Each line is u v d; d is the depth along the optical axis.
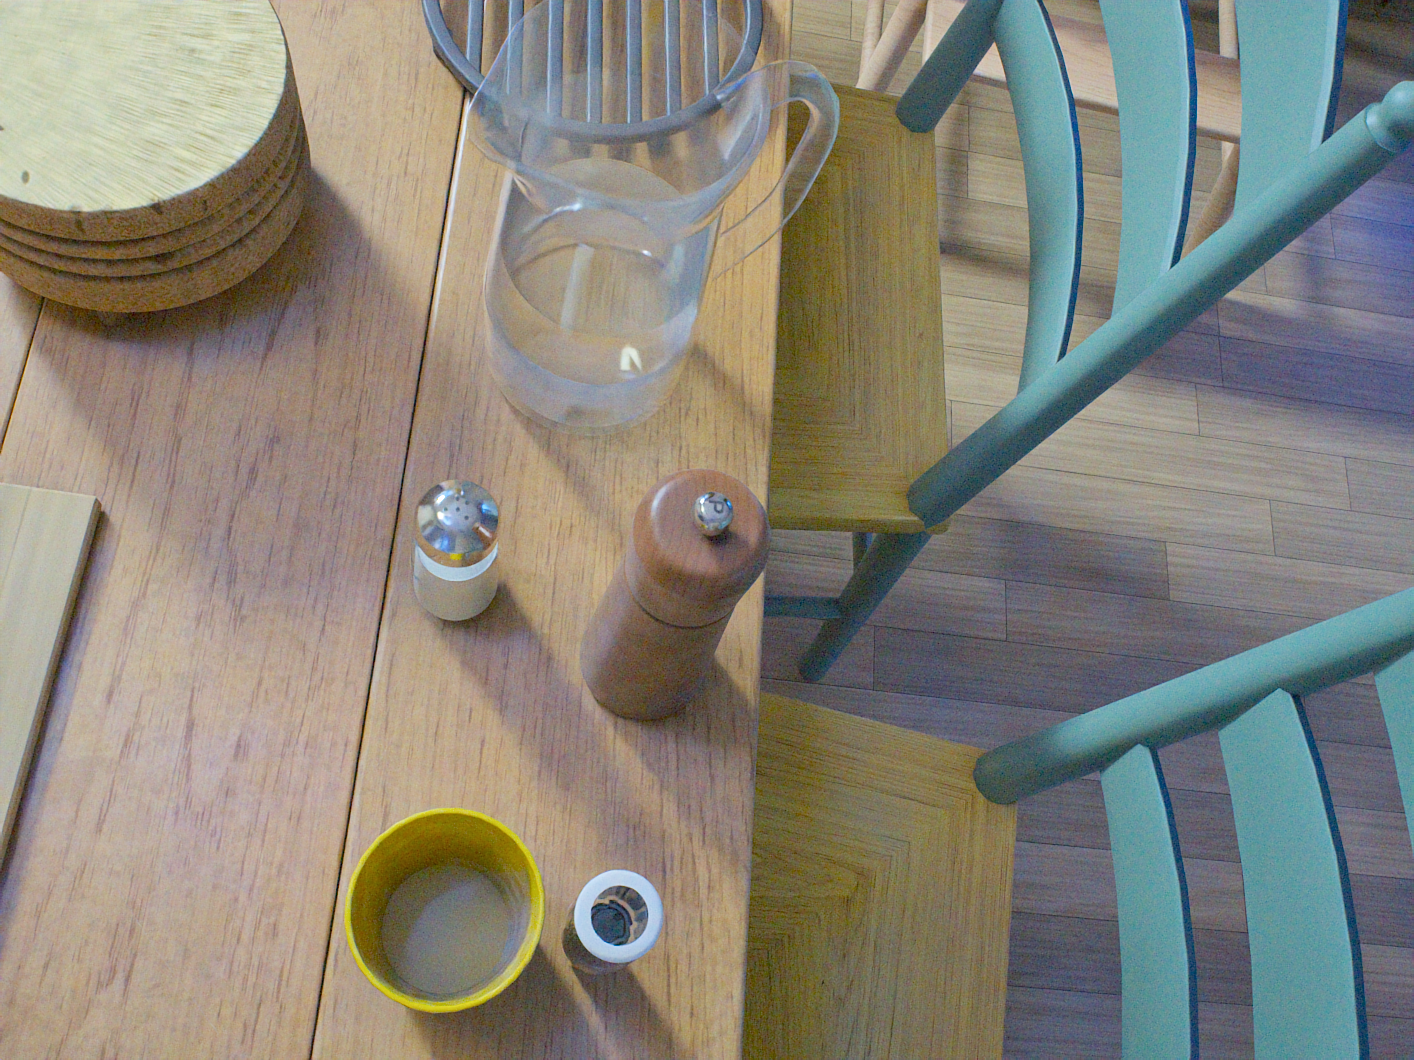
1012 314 1.627
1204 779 1.452
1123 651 1.490
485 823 0.500
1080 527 1.537
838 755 0.922
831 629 1.266
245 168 0.559
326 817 0.560
